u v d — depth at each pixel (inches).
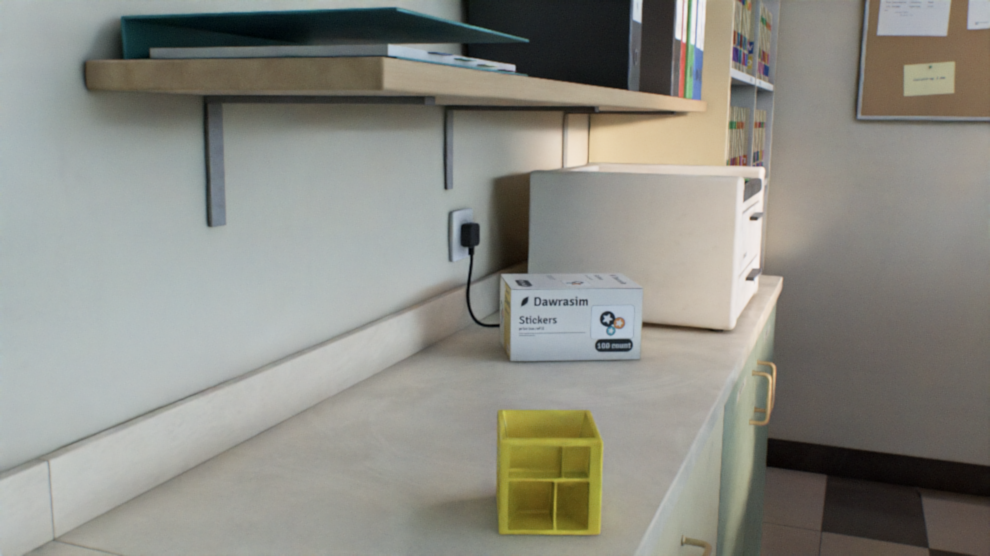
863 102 124.73
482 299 66.23
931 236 124.69
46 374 31.39
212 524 32.64
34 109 30.16
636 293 55.02
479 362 54.73
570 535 32.15
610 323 55.15
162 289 36.39
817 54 126.35
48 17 30.42
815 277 130.77
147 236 35.40
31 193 30.29
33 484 30.32
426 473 37.57
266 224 42.50
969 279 123.83
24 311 30.37
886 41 122.64
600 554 30.77
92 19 32.14
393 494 35.44
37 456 31.29
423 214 57.85
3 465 30.04
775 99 129.13
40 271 30.85
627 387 50.01
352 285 50.24
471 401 47.18
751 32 105.72
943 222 123.92
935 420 127.97
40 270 30.85
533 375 52.11
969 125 121.11
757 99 129.11
